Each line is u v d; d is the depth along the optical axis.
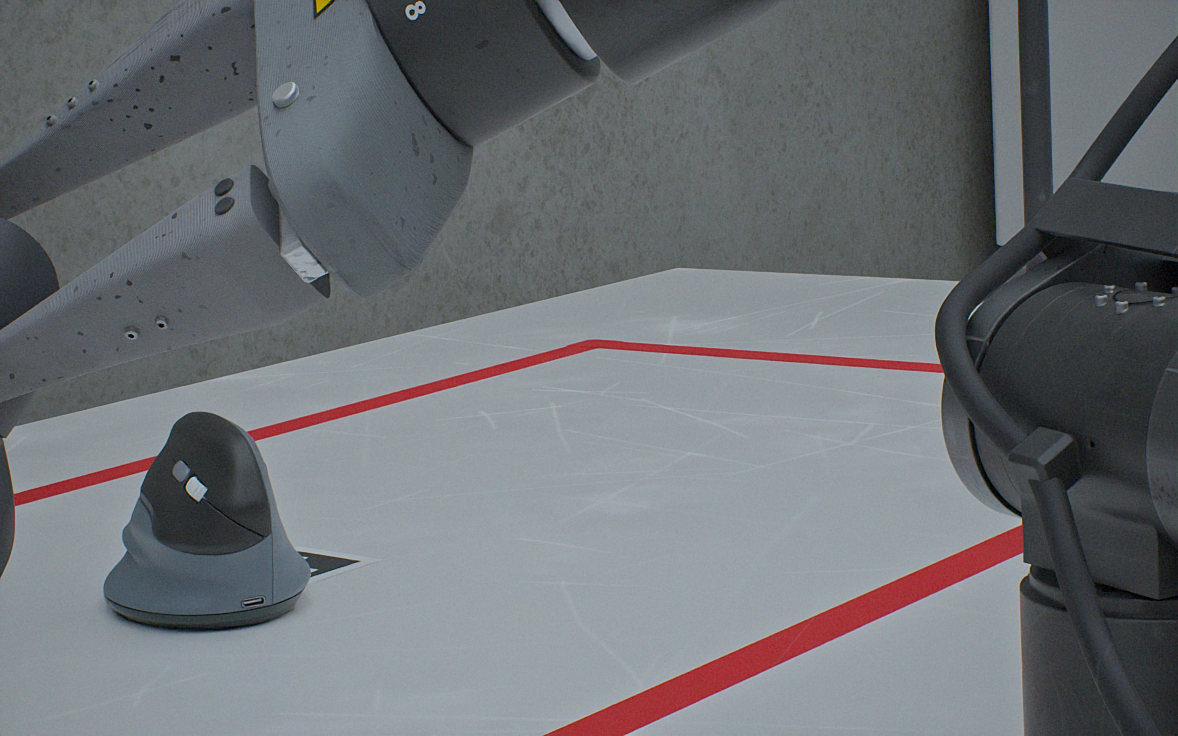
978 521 1.025
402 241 0.509
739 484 1.116
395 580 0.988
